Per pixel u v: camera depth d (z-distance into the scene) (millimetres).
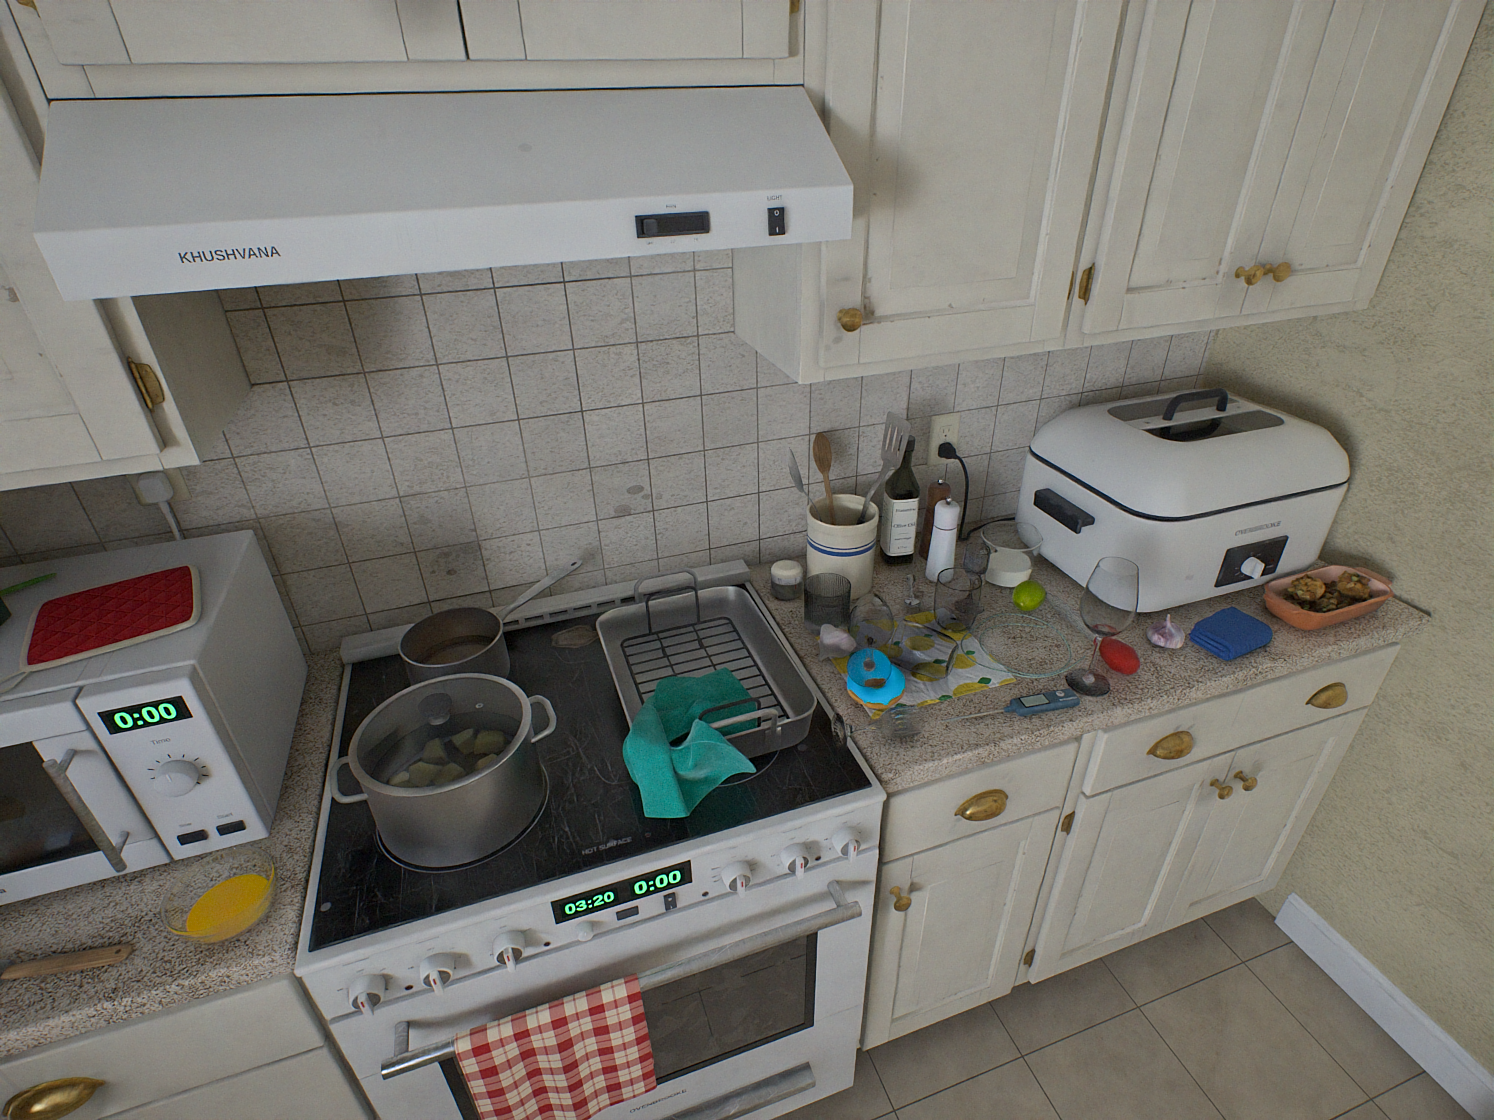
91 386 823
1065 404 1694
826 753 1147
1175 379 1765
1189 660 1327
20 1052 873
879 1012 1478
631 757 1060
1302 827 1711
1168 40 1031
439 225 738
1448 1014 1549
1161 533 1320
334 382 1193
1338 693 1430
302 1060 1015
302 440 1218
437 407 1261
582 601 1464
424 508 1335
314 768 1151
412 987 965
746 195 817
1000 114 1007
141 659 913
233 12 719
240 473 1211
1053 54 994
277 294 1112
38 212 655
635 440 1403
